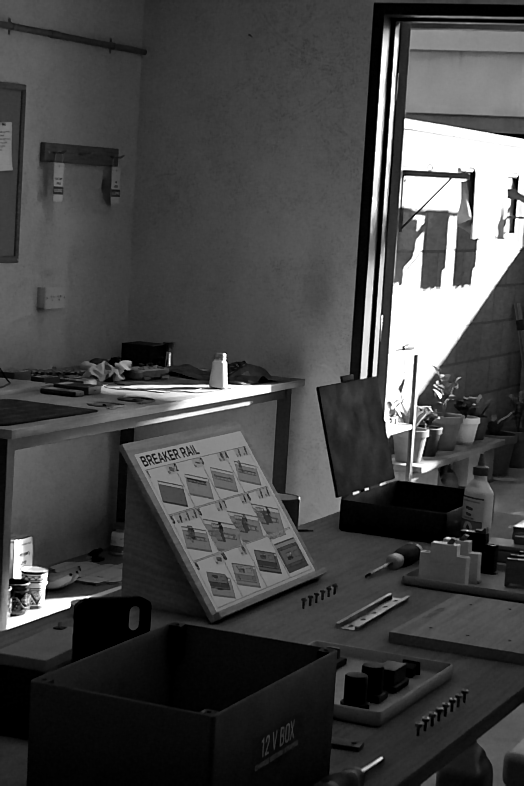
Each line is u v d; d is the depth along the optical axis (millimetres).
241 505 2826
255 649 1962
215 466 2822
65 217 5892
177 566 2632
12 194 5572
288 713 1814
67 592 5567
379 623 2649
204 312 6213
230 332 6177
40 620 2544
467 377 9895
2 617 4529
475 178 8645
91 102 5967
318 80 5971
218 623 2590
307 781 1880
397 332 8823
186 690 2002
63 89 5800
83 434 4822
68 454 6064
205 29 6130
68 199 5897
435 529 3286
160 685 1985
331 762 1987
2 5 5436
